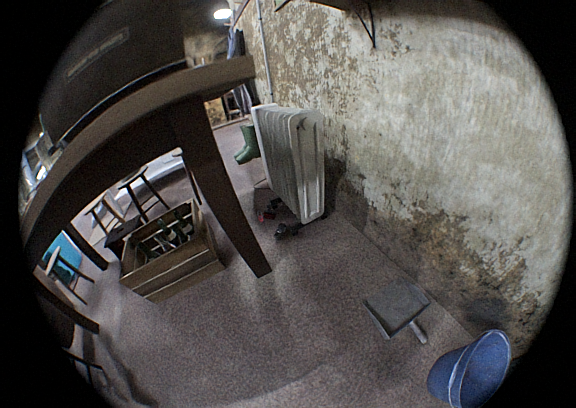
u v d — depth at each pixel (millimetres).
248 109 1414
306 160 585
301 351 411
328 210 961
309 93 689
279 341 447
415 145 377
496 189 186
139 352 285
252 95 1250
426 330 358
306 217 759
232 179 1404
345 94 517
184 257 538
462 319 303
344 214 893
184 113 235
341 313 509
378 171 555
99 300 413
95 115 117
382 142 483
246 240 501
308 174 627
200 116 256
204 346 410
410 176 436
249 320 516
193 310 535
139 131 211
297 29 490
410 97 317
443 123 270
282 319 517
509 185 147
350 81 464
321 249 757
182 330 450
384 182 549
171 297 573
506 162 143
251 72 214
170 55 148
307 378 325
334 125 656
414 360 282
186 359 345
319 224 884
